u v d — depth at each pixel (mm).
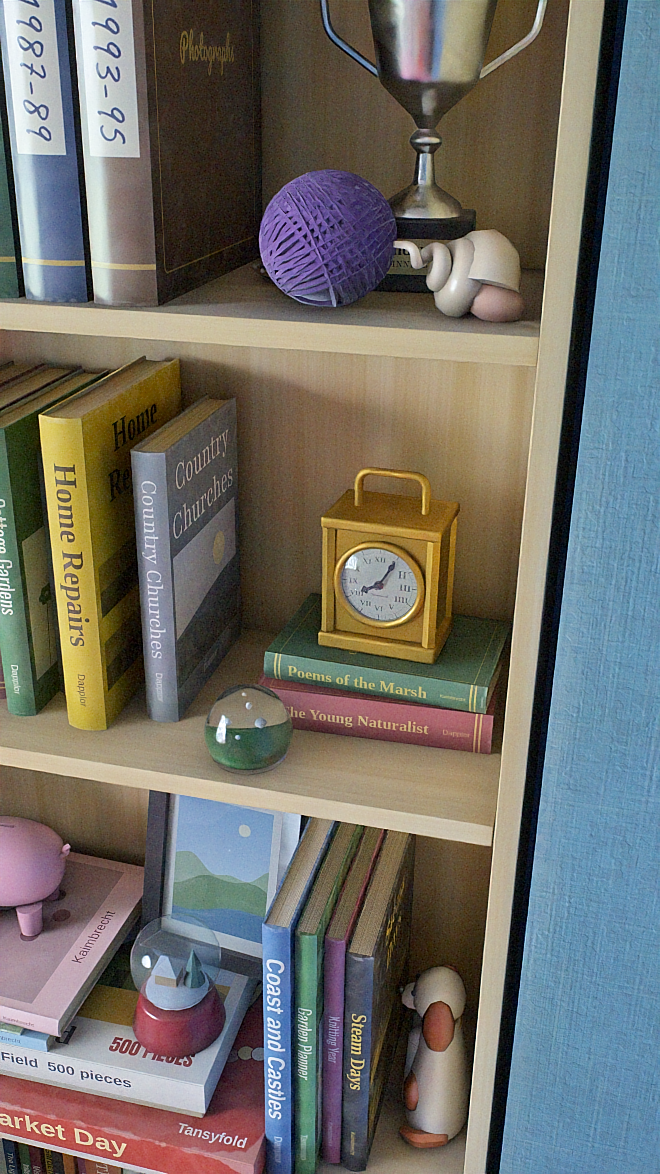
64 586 870
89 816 1244
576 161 612
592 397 413
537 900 511
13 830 1112
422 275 779
